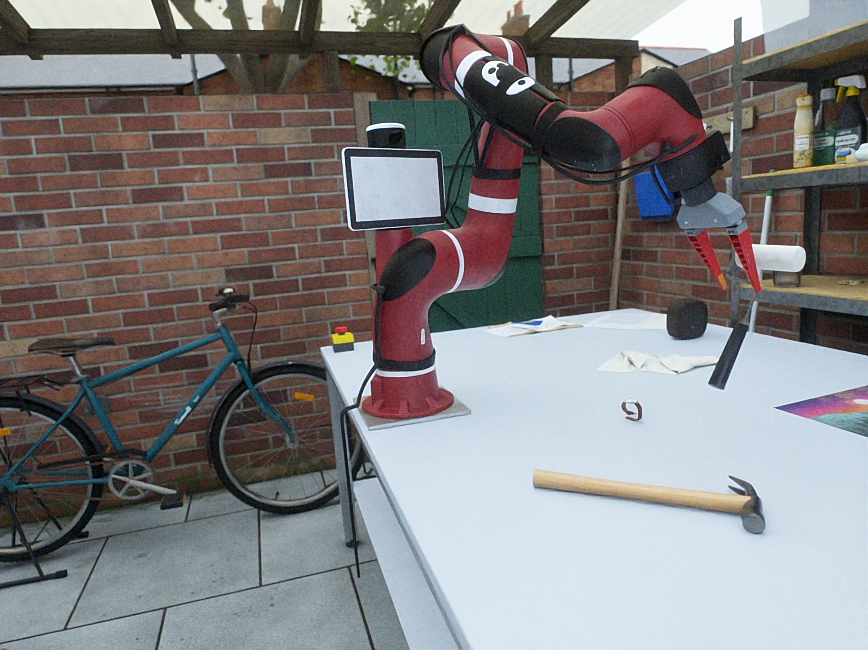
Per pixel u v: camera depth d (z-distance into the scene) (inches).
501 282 119.84
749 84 87.83
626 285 124.35
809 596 23.29
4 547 84.75
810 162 73.57
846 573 24.50
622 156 32.58
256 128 100.95
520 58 44.33
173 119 96.68
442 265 45.70
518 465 38.16
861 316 75.37
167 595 76.30
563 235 121.69
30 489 87.85
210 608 73.04
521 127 35.27
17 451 96.92
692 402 47.76
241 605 73.29
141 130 95.50
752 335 69.92
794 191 82.95
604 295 126.91
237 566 82.18
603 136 31.66
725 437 40.09
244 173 101.31
